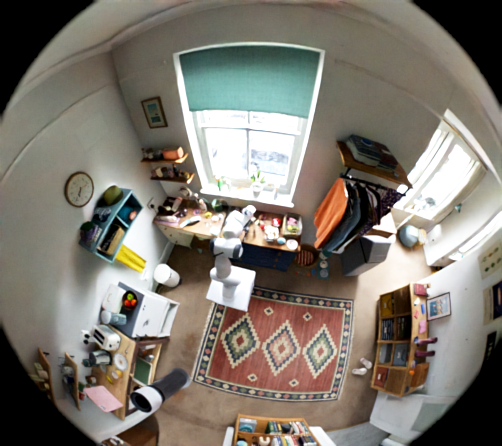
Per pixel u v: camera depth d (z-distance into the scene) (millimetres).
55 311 482
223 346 1651
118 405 431
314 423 891
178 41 548
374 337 1588
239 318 1873
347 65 550
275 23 438
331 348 1592
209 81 856
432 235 2174
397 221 2520
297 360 1538
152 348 1377
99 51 347
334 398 1121
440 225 1954
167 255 2280
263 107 985
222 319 1857
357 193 1004
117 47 447
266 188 1800
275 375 1429
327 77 672
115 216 1033
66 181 644
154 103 969
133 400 528
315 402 1131
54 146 449
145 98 933
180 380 1179
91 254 973
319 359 1519
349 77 621
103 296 1085
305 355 1570
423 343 796
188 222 1805
